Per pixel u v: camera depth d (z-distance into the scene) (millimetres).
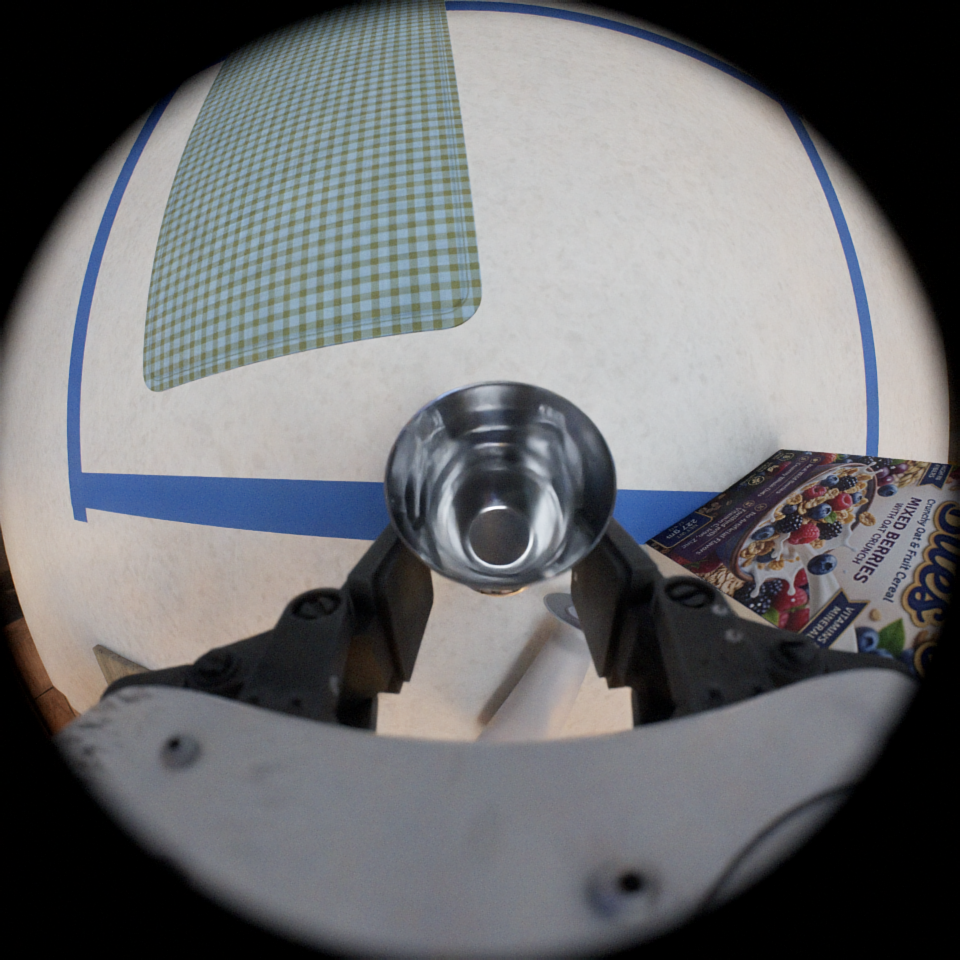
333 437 183
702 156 151
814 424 181
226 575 194
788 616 81
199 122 136
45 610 208
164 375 172
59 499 187
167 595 198
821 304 167
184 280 163
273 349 172
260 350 172
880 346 168
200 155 144
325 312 170
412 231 163
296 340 172
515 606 196
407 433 86
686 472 186
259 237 161
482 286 172
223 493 186
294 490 186
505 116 151
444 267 167
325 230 162
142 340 171
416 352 177
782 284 166
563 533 97
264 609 197
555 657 162
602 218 164
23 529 193
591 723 211
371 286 168
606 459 78
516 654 201
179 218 154
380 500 187
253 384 178
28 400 171
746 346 174
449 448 102
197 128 137
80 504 187
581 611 82
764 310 170
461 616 197
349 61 134
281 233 161
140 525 190
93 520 190
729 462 185
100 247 153
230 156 147
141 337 170
